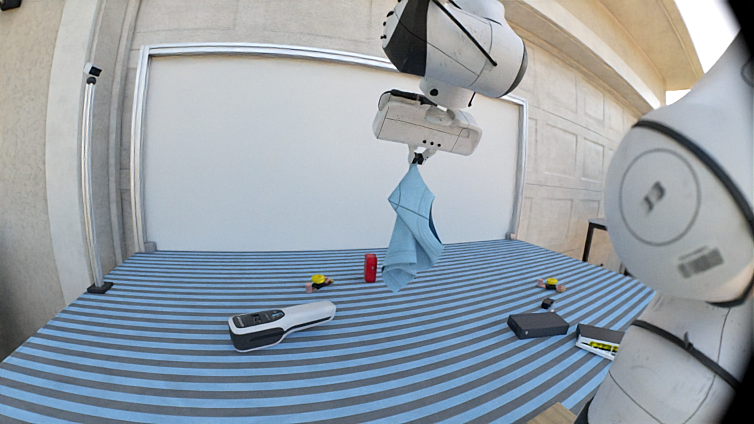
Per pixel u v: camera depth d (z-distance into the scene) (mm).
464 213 1298
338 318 608
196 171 949
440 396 358
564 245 1805
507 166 1340
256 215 1037
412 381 399
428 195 506
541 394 322
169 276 732
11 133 580
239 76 935
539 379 358
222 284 732
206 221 987
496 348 470
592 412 135
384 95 418
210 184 972
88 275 738
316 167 1071
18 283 653
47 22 552
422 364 443
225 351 446
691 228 56
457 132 456
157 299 587
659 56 1643
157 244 943
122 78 850
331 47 1105
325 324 579
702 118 52
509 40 242
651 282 79
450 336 530
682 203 59
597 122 1788
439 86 376
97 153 786
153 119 869
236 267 871
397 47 265
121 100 876
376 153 1128
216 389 347
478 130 440
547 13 1135
